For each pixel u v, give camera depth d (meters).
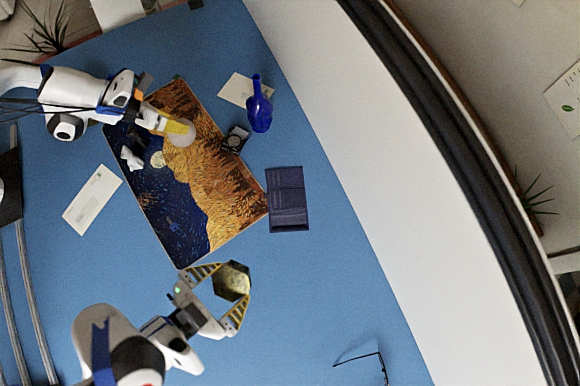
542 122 0.760
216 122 1.044
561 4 0.557
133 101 0.647
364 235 0.934
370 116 0.639
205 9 1.224
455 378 0.650
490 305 0.454
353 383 0.795
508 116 0.880
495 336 0.459
